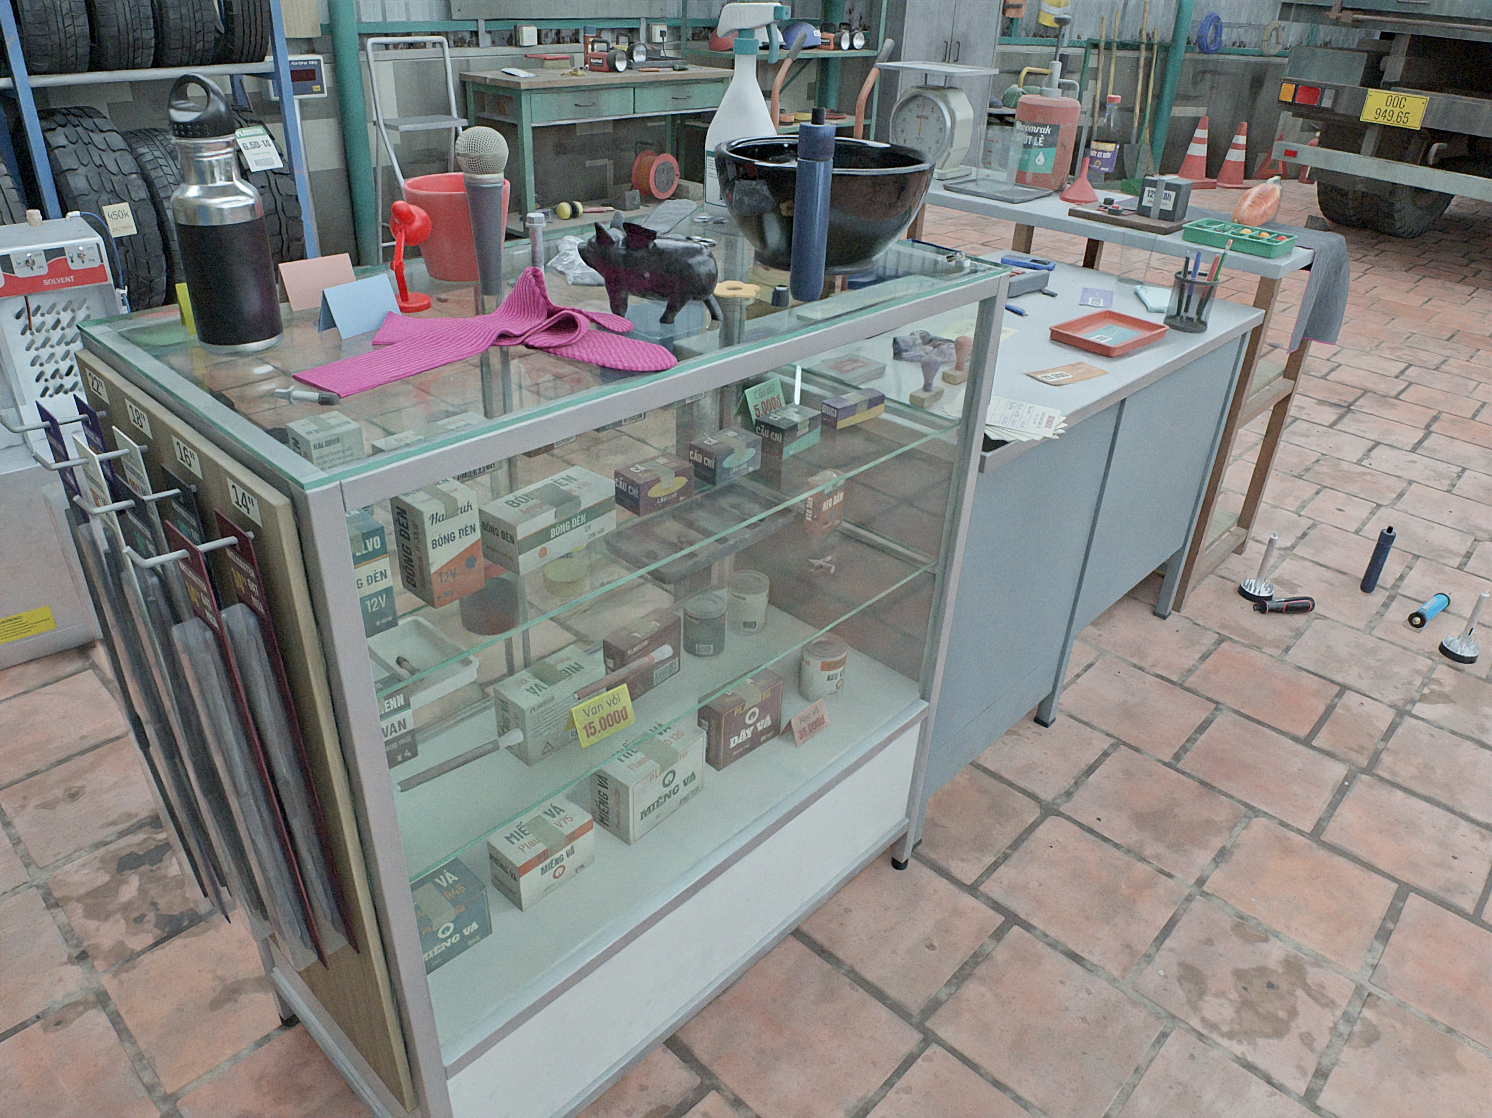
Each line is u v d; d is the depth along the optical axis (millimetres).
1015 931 1637
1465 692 2242
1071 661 2295
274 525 694
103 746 1921
